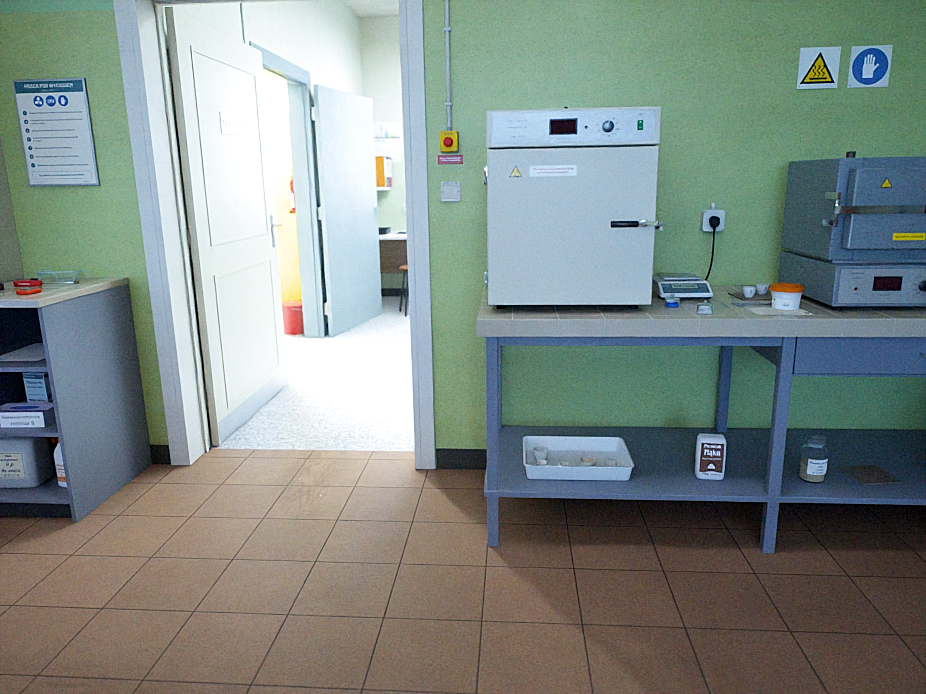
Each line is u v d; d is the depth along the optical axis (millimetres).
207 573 2323
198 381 3284
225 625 2047
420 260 2909
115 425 2943
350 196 6006
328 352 5327
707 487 2404
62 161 2924
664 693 1748
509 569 2316
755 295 2555
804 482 2430
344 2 6565
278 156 5901
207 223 3297
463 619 2056
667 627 2004
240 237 3682
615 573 2282
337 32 6308
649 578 2250
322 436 3562
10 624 2069
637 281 2248
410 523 2639
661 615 2059
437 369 3030
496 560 2372
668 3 2614
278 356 4278
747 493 2353
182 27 3047
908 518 2612
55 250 3034
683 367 2944
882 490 2358
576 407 3023
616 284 2256
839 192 2180
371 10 6922
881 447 2729
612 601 2131
